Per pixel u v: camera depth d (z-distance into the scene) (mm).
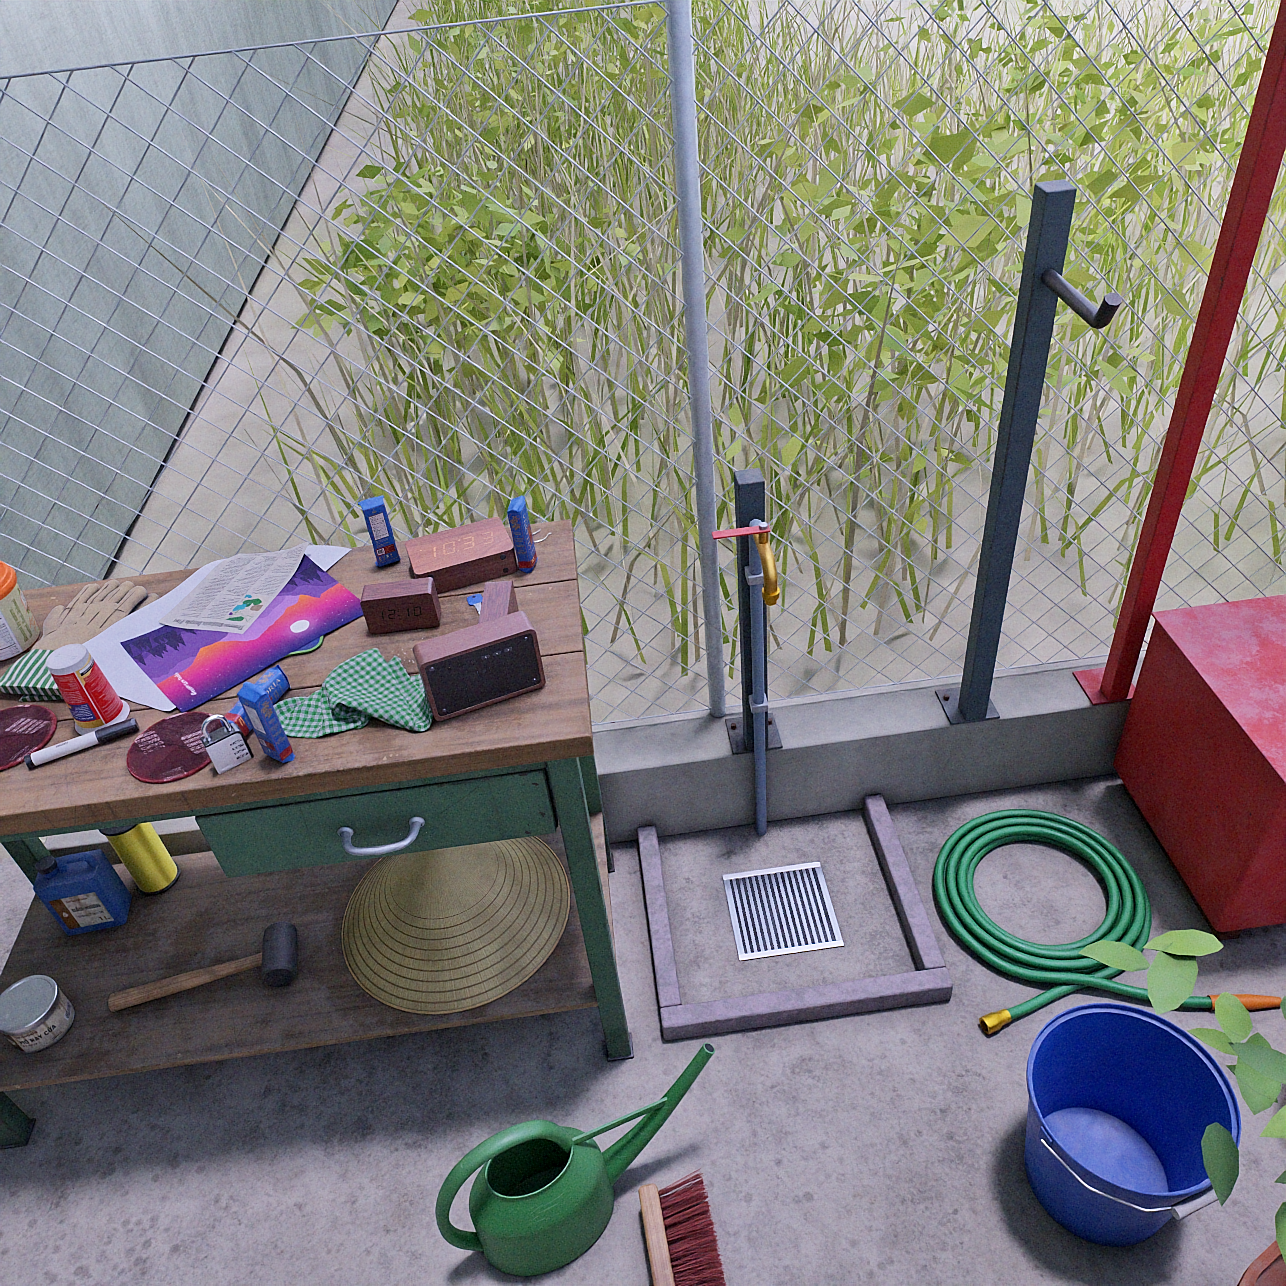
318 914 1897
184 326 4082
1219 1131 1006
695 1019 1821
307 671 1432
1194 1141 1525
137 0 4048
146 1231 1673
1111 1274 1511
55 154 3213
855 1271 1543
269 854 1404
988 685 2018
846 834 2167
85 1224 1690
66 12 3419
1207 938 884
